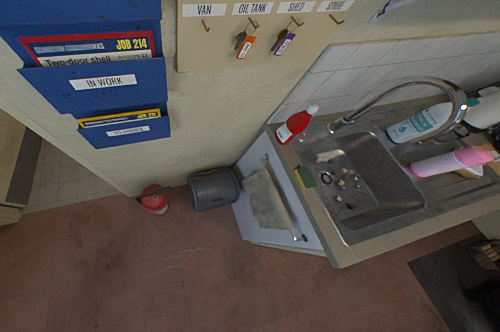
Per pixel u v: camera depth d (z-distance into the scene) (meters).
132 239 1.338
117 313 1.144
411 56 0.594
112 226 1.365
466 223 1.641
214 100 0.575
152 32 0.333
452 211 0.693
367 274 1.377
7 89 0.369
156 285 1.227
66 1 0.239
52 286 1.175
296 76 0.567
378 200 0.858
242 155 1.197
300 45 0.435
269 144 0.825
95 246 1.297
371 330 1.223
